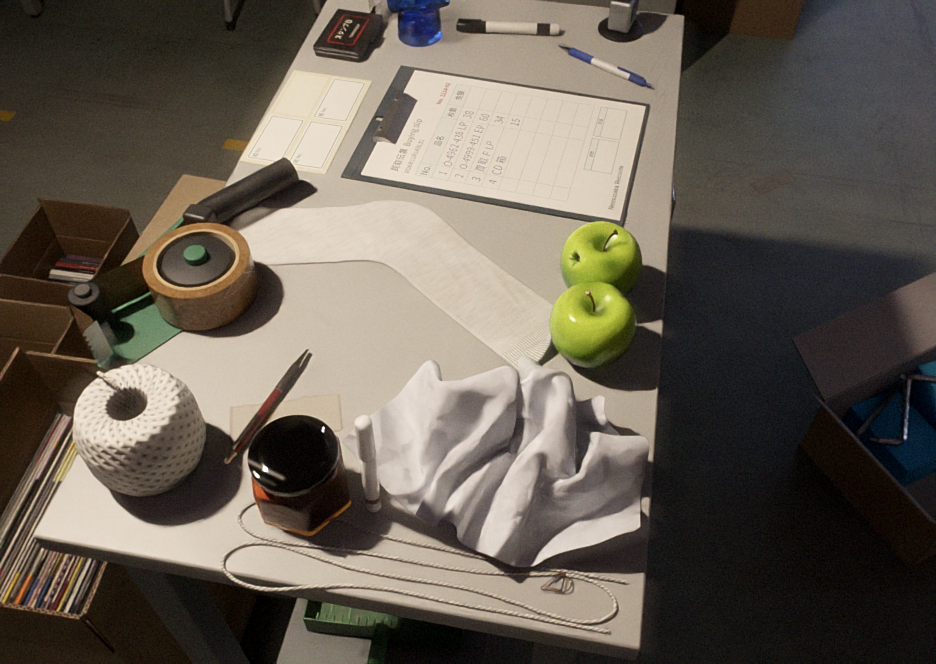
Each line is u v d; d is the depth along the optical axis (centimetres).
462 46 117.4
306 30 272.4
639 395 81.6
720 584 159.1
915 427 171.5
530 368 75.3
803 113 246.3
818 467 174.4
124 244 168.1
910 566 159.7
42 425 127.9
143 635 113.2
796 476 173.2
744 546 163.8
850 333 170.1
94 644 105.0
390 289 89.9
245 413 80.3
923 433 170.6
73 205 169.9
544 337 85.4
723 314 199.6
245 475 76.2
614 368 83.5
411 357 84.4
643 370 83.4
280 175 95.4
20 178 228.8
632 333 79.5
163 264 84.9
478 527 72.4
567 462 70.7
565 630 67.7
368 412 80.4
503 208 97.5
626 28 117.3
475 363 83.9
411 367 83.6
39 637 106.3
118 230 173.3
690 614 155.6
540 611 68.3
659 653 151.3
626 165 101.5
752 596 157.7
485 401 71.9
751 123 243.4
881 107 248.0
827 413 165.1
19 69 259.3
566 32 119.5
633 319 79.5
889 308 173.5
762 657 150.9
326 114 107.9
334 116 107.6
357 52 113.7
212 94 251.6
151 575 83.2
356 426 64.2
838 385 166.6
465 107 108.4
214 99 250.1
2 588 113.7
